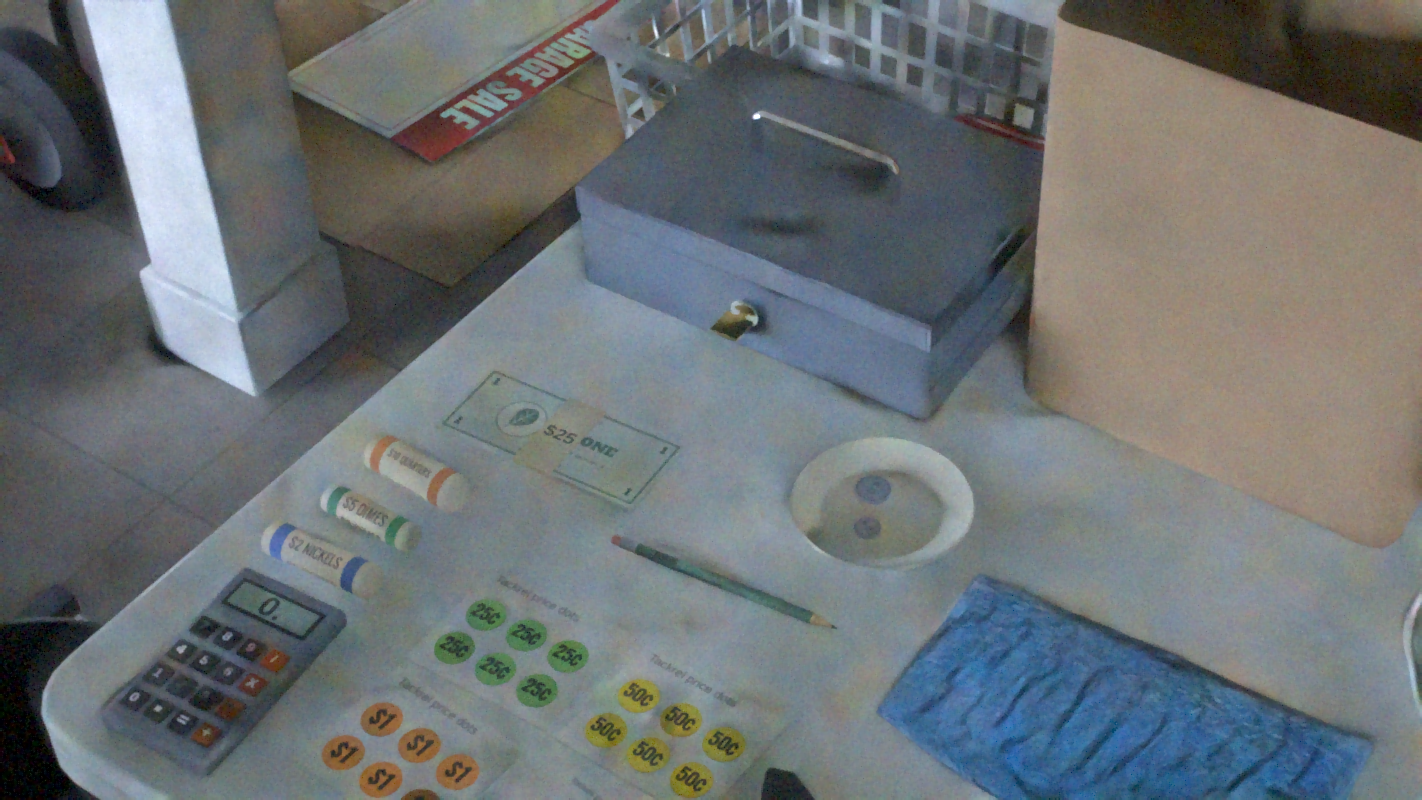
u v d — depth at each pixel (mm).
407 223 2810
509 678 1332
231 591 1374
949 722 1293
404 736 1303
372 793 1274
